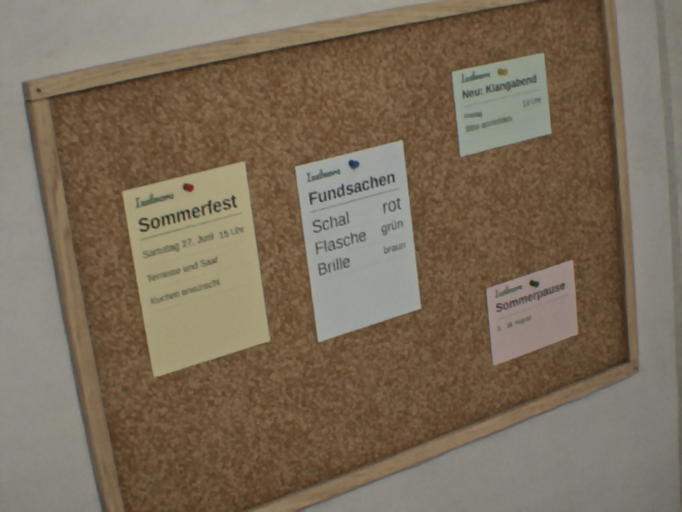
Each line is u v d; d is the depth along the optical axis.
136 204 1.397
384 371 1.612
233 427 1.511
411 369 1.634
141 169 1.394
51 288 1.375
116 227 1.390
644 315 1.858
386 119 1.549
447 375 1.666
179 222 1.428
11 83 1.312
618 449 1.879
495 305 1.686
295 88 1.477
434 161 1.597
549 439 1.800
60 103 1.332
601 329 1.799
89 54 1.352
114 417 1.427
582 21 1.686
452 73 1.587
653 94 1.794
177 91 1.401
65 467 1.418
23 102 1.323
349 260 1.555
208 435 1.495
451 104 1.596
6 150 1.322
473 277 1.661
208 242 1.451
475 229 1.649
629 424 1.882
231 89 1.435
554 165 1.701
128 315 1.416
